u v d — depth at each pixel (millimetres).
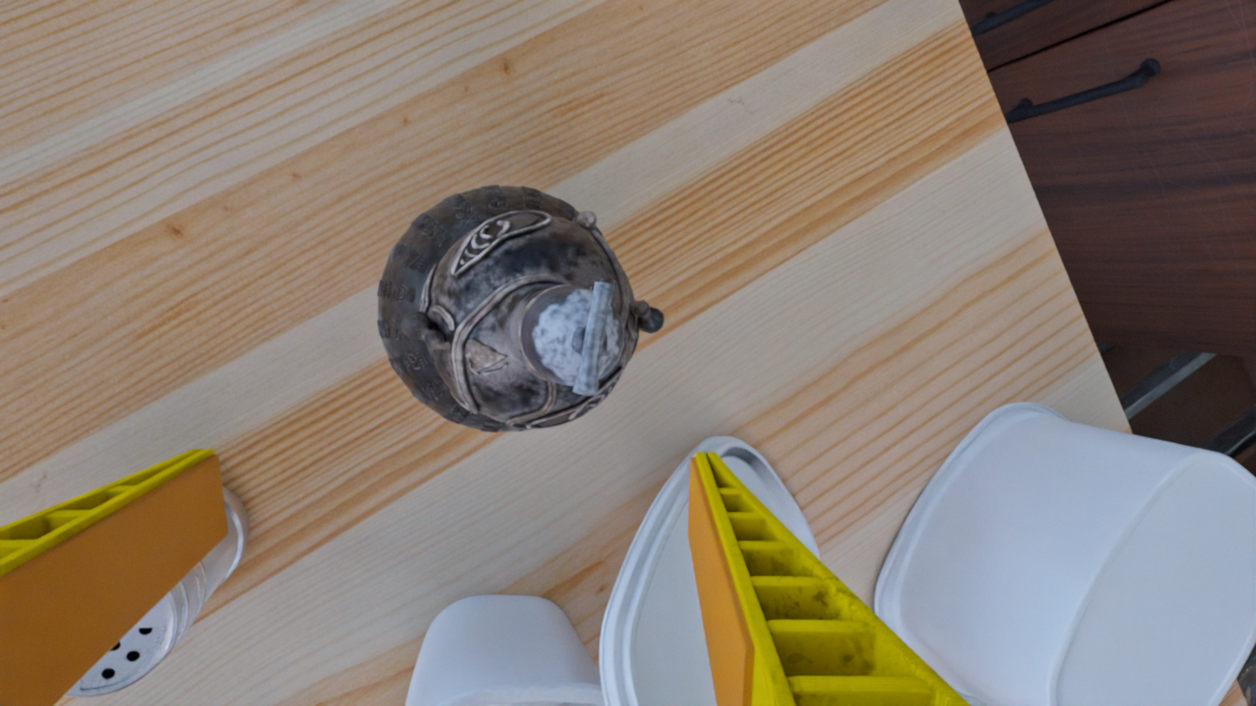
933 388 443
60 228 316
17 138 309
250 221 335
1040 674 330
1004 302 451
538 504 382
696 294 396
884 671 76
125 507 111
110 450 328
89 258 319
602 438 389
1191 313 692
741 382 408
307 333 345
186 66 323
